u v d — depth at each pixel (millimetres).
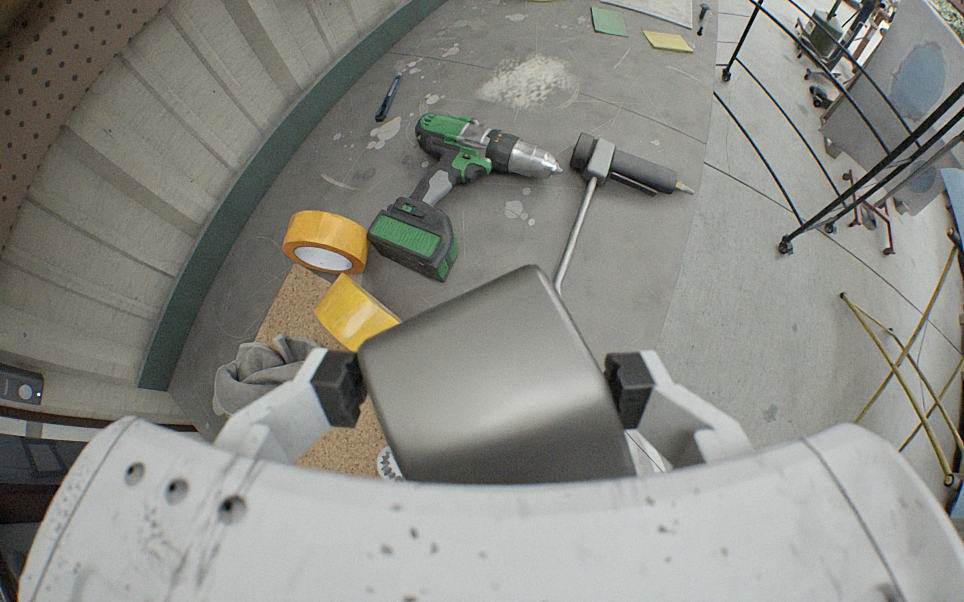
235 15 309
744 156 1527
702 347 1246
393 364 87
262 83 435
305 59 489
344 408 85
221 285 456
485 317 91
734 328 1258
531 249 439
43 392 181
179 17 230
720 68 1775
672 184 431
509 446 80
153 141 298
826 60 1737
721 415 69
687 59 558
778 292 1288
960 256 1164
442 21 629
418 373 86
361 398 97
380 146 511
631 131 494
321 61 526
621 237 438
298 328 420
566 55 562
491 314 91
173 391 403
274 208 492
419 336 90
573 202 457
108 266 288
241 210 466
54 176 162
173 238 398
